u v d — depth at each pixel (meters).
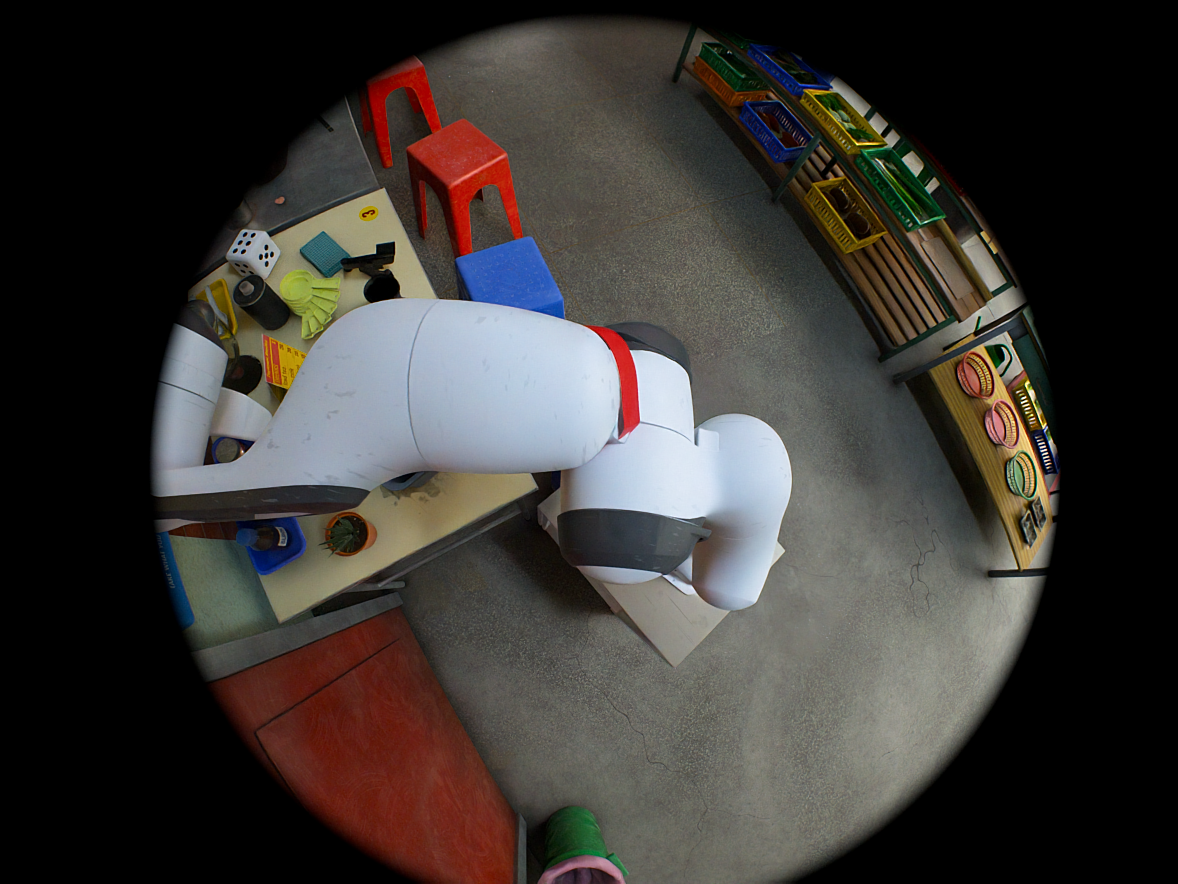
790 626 1.628
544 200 1.832
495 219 1.768
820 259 2.054
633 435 0.278
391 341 0.202
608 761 1.411
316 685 0.739
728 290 1.900
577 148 1.933
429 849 0.732
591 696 1.449
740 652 1.573
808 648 1.623
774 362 1.863
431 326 0.205
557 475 1.376
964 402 1.771
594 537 0.266
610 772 1.404
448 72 1.929
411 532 0.791
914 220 1.477
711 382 1.784
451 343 0.202
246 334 0.803
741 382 1.811
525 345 0.207
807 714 1.567
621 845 1.351
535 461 0.230
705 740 1.482
